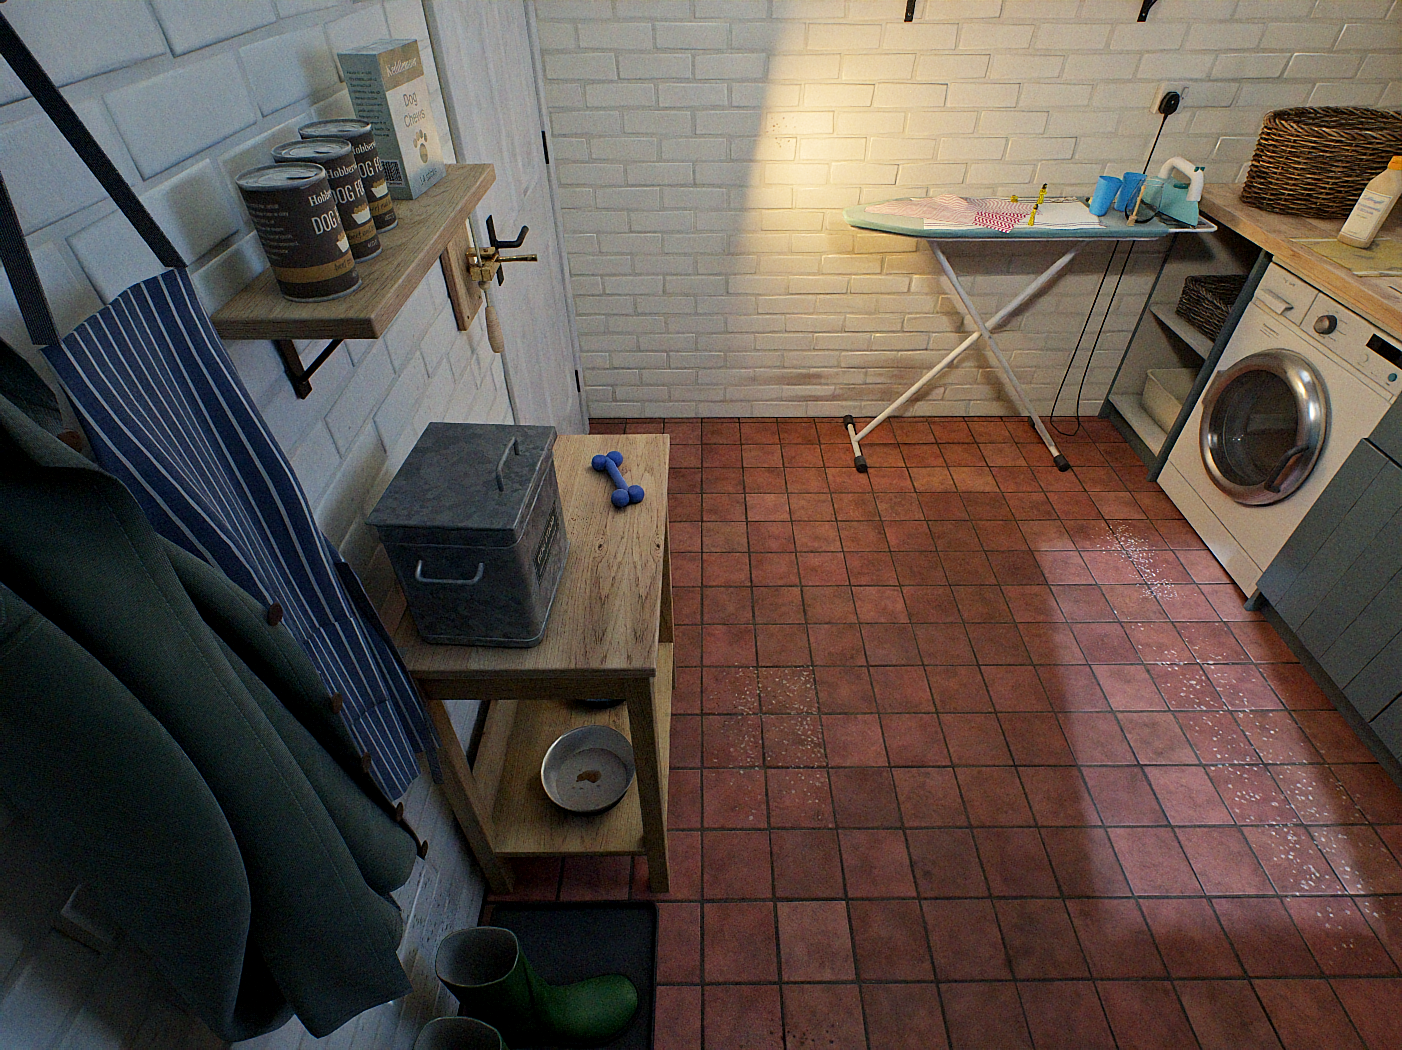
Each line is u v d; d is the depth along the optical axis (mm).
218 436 616
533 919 1495
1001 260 2533
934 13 2055
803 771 1756
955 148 2291
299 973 608
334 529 924
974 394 2895
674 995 1397
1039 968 1432
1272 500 2045
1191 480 2417
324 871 556
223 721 466
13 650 356
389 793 971
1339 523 1814
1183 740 1822
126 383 517
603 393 2876
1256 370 2081
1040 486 2615
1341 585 1807
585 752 1567
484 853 1405
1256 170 2133
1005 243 2494
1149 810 1682
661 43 2098
